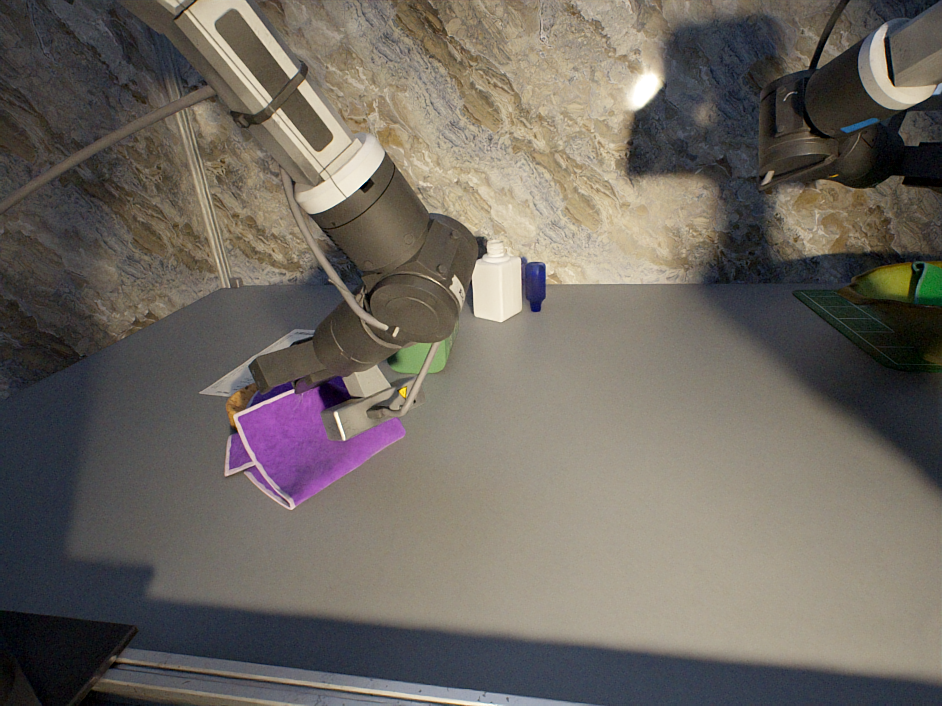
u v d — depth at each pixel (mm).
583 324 774
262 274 1047
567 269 949
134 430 560
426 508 425
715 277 916
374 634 322
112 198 795
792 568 352
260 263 1038
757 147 820
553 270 954
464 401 582
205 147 953
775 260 888
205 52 225
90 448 532
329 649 315
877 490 417
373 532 403
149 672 289
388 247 297
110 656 290
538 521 405
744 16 751
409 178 922
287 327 826
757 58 770
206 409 595
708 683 285
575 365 650
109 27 784
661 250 910
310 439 495
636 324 764
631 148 847
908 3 717
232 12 223
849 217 843
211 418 576
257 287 1044
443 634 320
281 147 257
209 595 356
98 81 768
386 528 406
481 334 759
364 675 299
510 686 289
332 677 278
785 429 501
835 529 382
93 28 758
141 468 496
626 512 409
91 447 534
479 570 364
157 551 396
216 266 1033
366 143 277
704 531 386
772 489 425
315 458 477
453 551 381
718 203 863
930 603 323
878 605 323
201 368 699
